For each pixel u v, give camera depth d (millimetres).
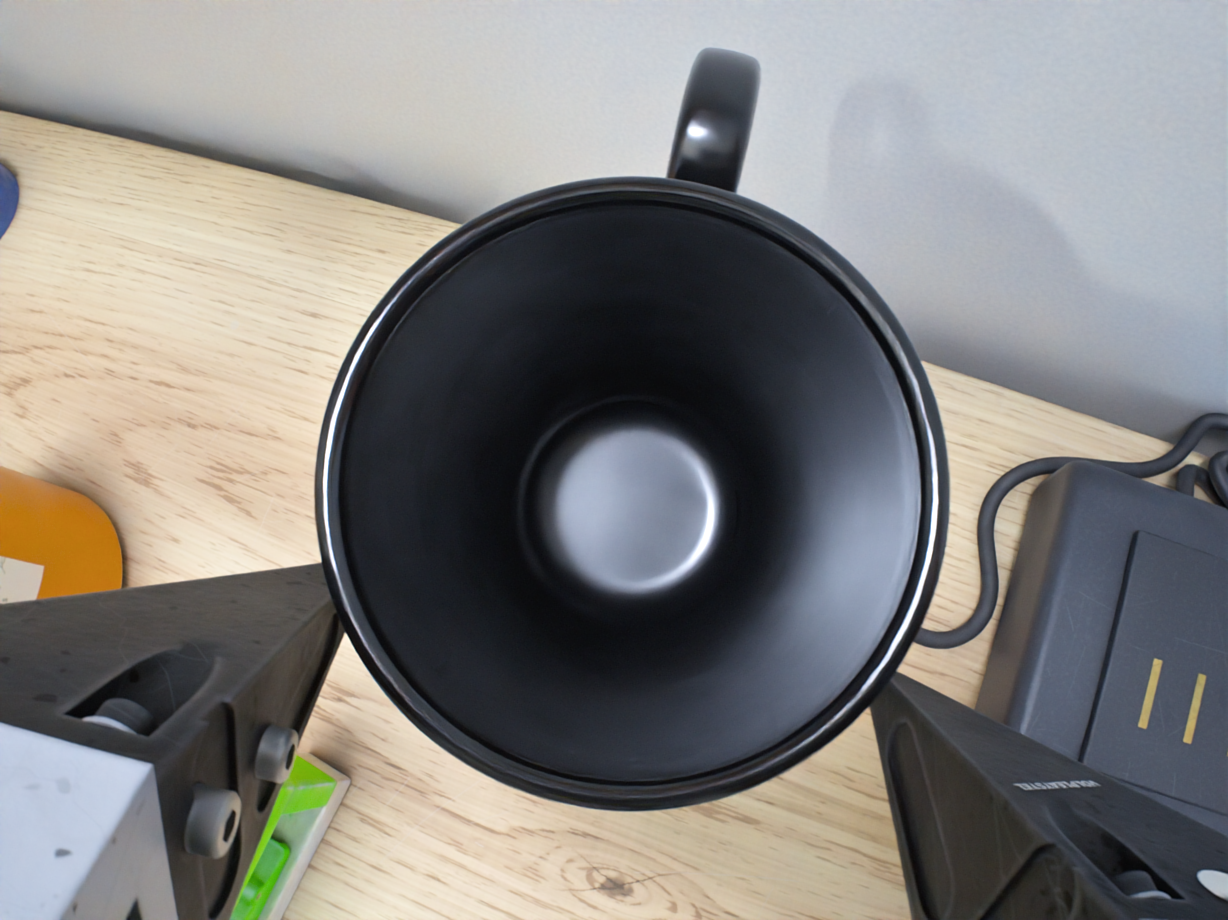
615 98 249
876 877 254
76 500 300
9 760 52
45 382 339
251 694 77
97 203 364
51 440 330
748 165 257
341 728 285
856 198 252
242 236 348
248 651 82
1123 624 221
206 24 284
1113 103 178
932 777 104
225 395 327
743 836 262
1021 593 250
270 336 332
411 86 281
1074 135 192
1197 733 210
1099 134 188
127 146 372
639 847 264
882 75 200
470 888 266
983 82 189
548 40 234
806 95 217
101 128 412
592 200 104
